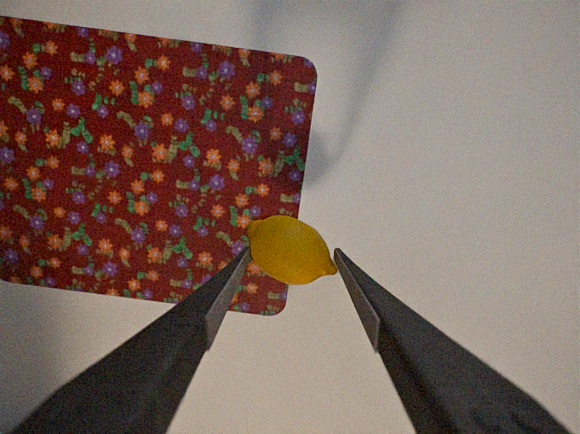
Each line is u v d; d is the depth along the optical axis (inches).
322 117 8.92
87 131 9.07
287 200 9.35
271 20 8.46
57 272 9.94
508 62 8.55
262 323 10.20
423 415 2.21
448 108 8.81
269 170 9.19
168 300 10.05
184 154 9.14
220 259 9.75
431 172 9.16
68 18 8.55
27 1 8.49
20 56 8.71
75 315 10.28
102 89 8.84
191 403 10.84
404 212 9.41
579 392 10.47
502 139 8.94
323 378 10.55
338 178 9.25
